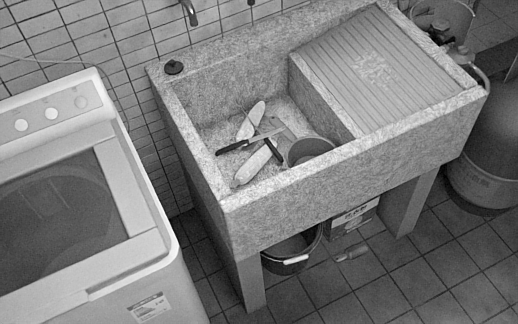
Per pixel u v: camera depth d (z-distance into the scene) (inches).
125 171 46.53
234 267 61.92
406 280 75.29
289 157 57.53
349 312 73.10
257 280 65.41
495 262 76.06
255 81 61.42
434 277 75.31
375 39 58.41
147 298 45.82
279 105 65.07
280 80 63.44
